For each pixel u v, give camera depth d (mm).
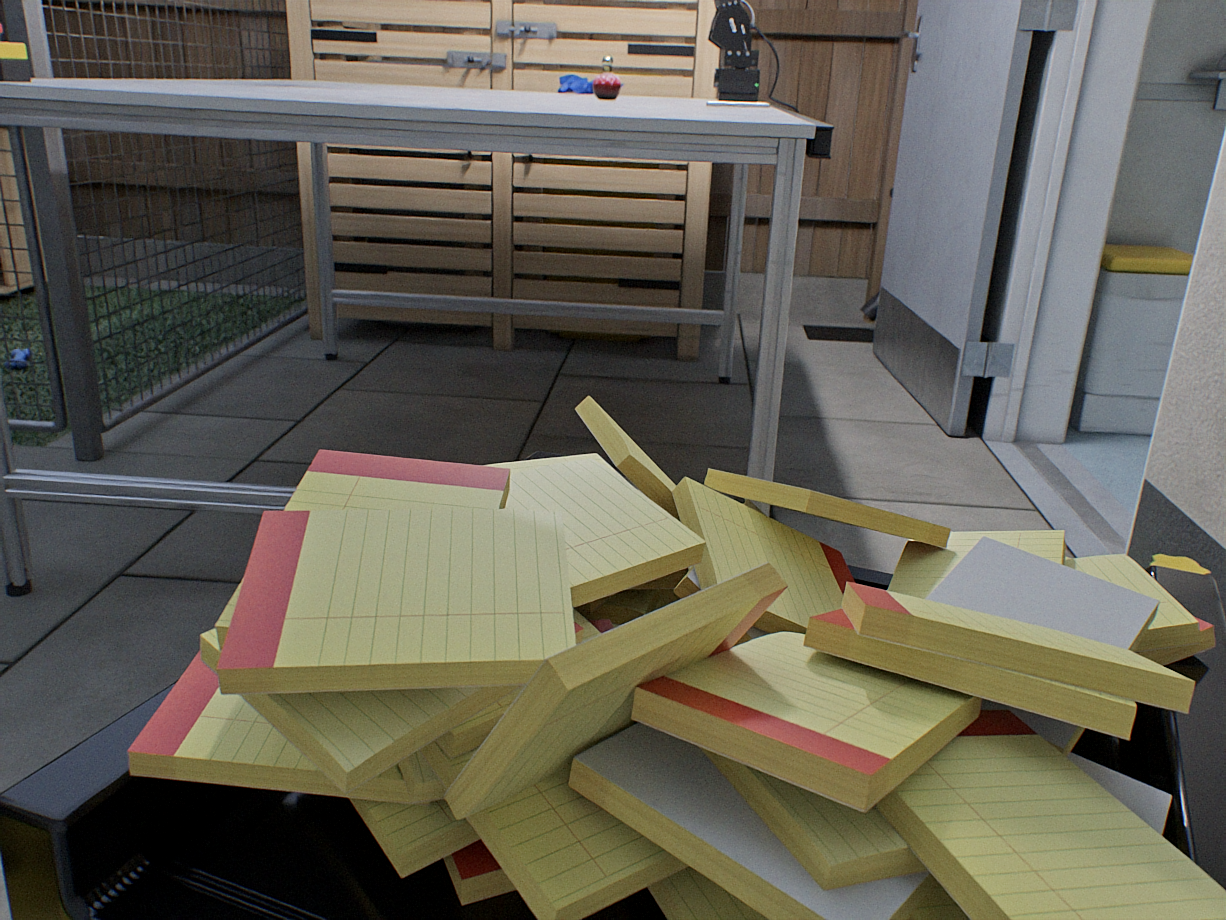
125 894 355
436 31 3964
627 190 3287
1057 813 311
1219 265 1635
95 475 1741
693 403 3018
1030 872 281
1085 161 2548
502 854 315
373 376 3149
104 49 4082
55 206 2204
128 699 1524
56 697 1524
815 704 320
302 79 3251
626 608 506
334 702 319
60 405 2367
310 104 1473
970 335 2708
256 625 311
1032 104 2588
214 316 3793
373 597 325
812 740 292
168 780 375
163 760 355
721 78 2243
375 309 3479
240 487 1722
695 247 3336
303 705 316
